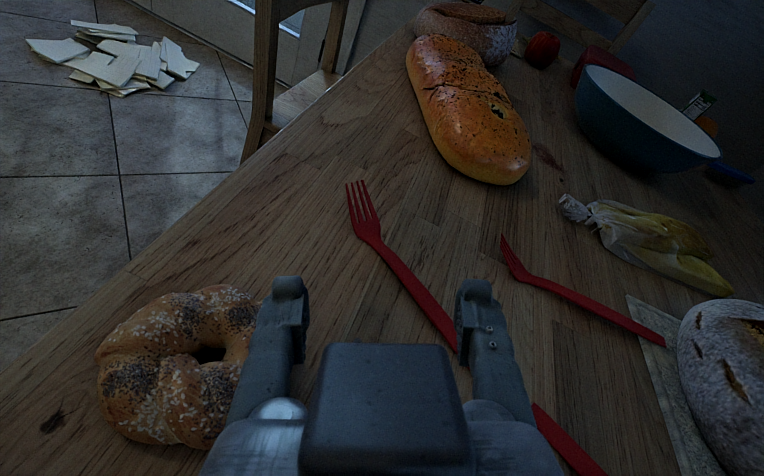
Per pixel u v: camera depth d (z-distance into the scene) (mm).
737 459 275
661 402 321
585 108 659
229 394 177
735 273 559
